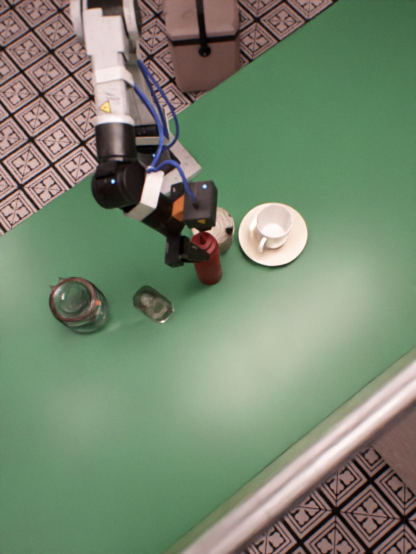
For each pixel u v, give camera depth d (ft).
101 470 3.269
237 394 3.348
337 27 4.070
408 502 5.319
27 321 3.563
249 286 3.542
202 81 6.538
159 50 6.999
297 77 3.969
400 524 5.267
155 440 3.299
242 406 3.325
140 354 3.456
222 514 2.385
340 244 3.587
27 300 3.604
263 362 3.395
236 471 3.221
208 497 3.190
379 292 3.479
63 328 3.535
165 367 3.422
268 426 3.283
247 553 5.276
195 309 3.520
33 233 3.740
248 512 1.223
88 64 7.002
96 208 3.767
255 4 7.113
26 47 7.132
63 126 6.763
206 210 2.513
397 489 5.357
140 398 3.377
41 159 6.648
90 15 2.358
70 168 6.591
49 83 6.954
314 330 3.434
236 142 3.849
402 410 1.265
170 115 6.719
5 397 3.429
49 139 6.722
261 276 3.557
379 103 3.868
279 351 3.409
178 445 3.283
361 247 3.573
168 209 2.617
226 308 3.509
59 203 3.794
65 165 6.606
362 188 3.691
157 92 6.823
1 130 6.798
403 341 3.382
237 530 1.226
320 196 3.694
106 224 3.729
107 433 3.328
